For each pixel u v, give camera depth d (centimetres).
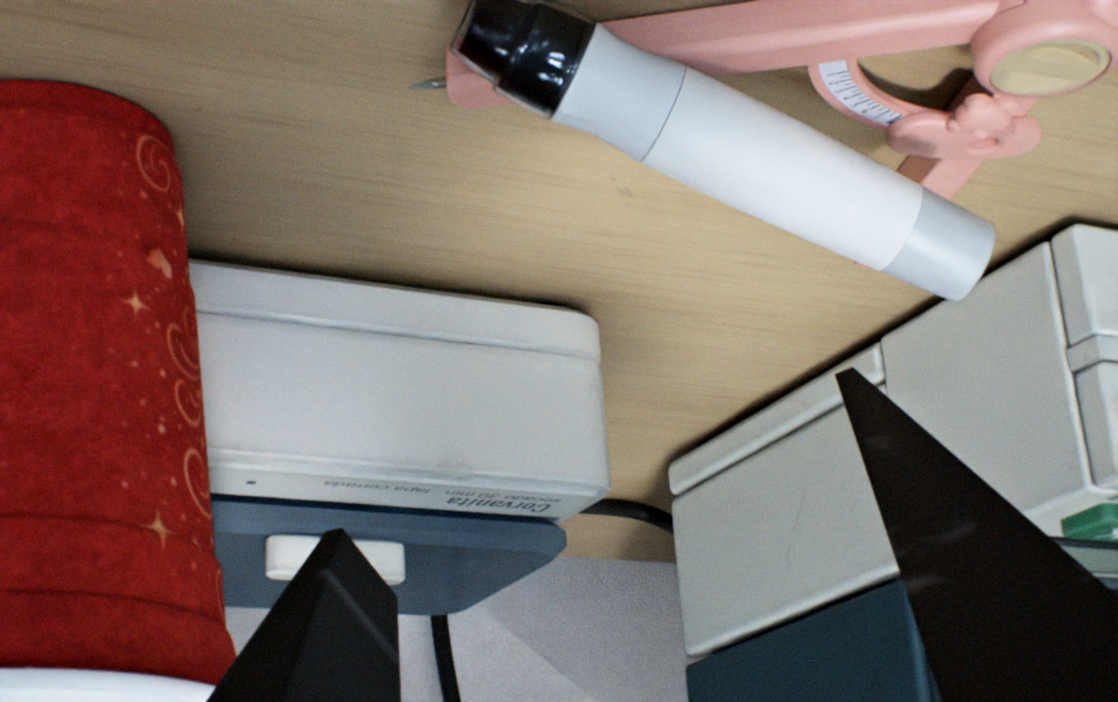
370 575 15.3
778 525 49.3
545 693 66.1
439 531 42.0
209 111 33.9
